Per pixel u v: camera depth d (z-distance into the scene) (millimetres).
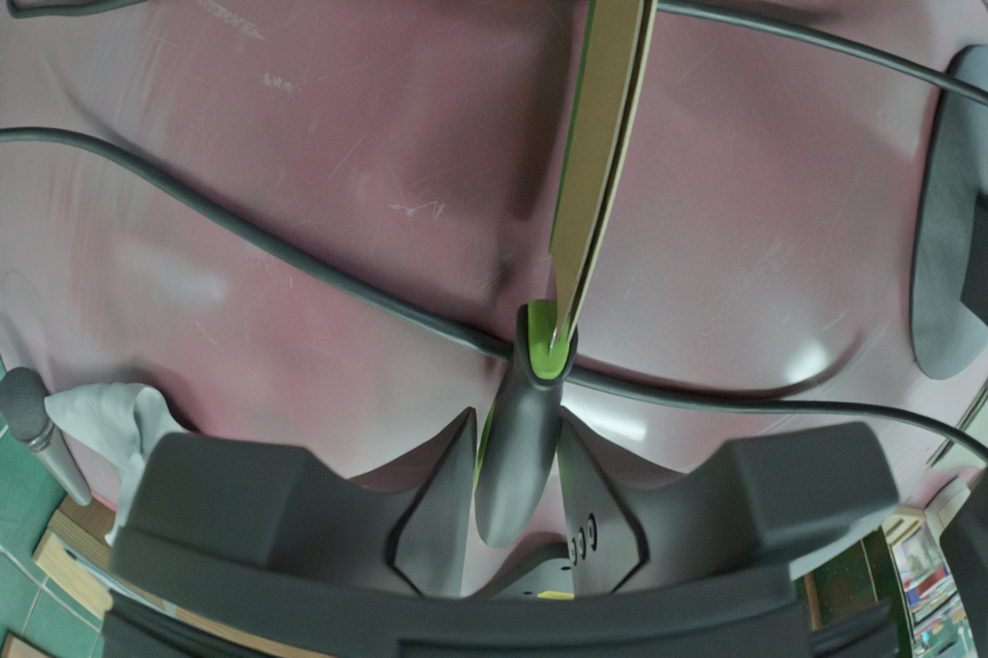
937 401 152
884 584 158
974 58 53
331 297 137
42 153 99
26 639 145
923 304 115
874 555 182
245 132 106
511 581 223
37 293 142
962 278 97
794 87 89
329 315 141
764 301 129
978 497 96
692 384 149
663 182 111
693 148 104
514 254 126
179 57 89
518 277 130
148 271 133
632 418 159
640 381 149
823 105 90
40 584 210
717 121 99
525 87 100
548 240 123
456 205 119
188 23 83
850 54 72
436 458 90
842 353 138
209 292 137
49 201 113
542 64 96
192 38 87
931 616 616
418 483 72
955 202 85
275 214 121
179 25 83
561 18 88
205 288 137
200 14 82
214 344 151
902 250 110
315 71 97
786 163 103
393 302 131
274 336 147
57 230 121
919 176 93
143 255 129
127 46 83
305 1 85
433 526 78
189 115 101
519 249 125
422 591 67
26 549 199
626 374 148
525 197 116
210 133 105
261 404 167
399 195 117
